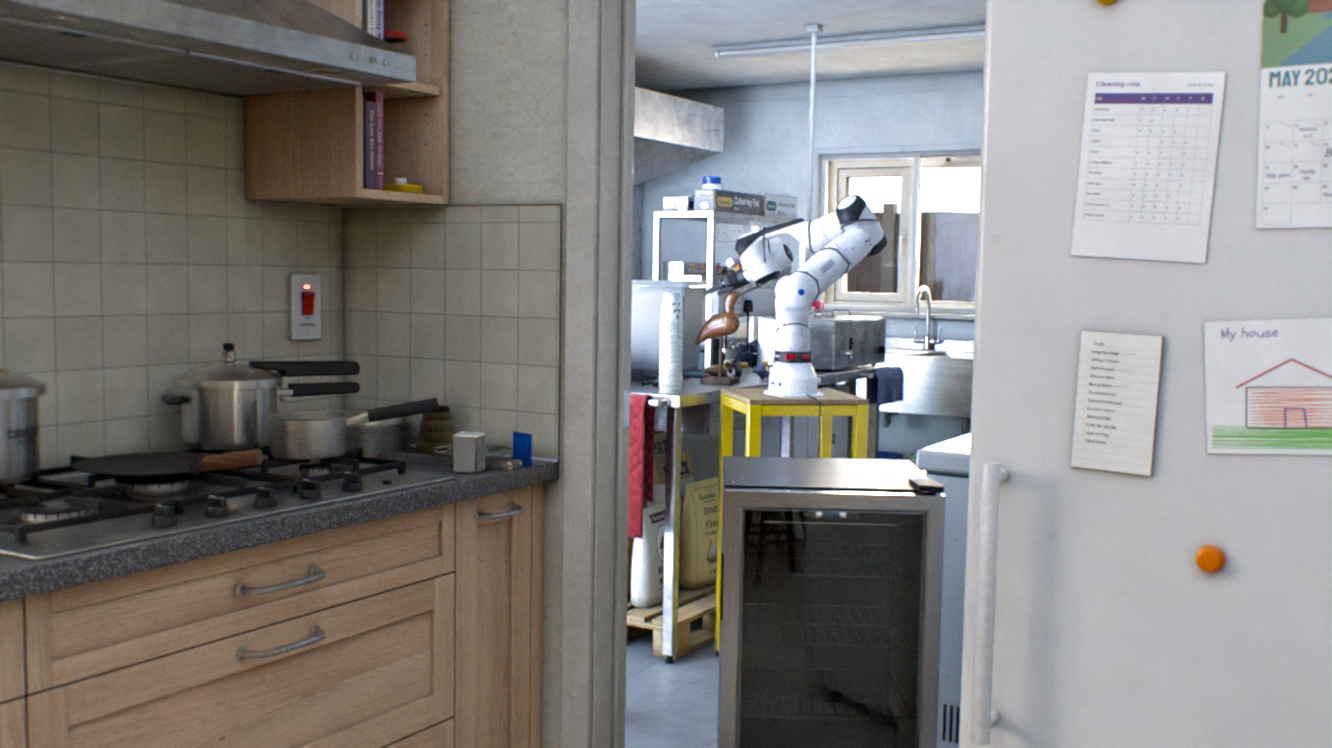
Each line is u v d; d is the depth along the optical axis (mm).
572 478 2734
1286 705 1451
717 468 5349
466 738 2608
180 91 2622
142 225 2563
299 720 2225
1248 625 1466
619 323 2753
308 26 2311
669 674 4297
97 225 2478
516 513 2633
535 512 2766
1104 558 1541
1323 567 1424
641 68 7325
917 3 5453
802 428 5219
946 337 7389
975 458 1613
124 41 2078
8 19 1909
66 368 2439
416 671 2478
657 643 4495
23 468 2097
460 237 2853
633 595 4648
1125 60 1494
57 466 2434
